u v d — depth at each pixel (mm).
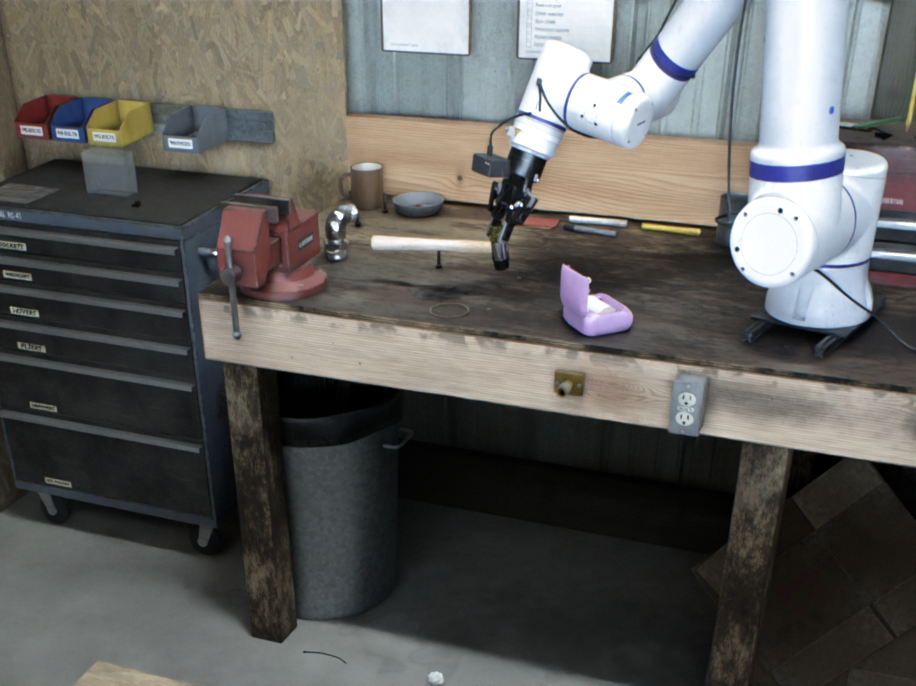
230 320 2789
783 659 3037
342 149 3287
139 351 3324
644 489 3583
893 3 2664
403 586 3529
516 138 2488
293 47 3192
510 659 3237
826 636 2996
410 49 3071
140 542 3766
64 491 3712
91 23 3377
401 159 3238
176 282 3137
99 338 3329
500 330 2555
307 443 3057
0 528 3858
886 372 2337
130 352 3338
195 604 3486
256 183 3361
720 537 3570
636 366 2470
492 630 3344
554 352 2523
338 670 3220
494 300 2691
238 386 2926
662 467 3566
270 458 3033
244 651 3299
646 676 3163
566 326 2562
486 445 3755
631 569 3566
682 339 2490
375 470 3195
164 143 3296
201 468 3457
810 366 2368
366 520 3259
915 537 2894
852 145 2576
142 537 3789
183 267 3128
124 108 3456
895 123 2644
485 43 3137
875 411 2332
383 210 3196
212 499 3500
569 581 3525
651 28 2966
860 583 2950
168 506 3581
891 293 2657
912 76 2722
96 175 3453
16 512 3936
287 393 3423
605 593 3471
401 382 2701
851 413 2352
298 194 3406
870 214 2345
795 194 2195
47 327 3393
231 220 2584
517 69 3137
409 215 3165
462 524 3796
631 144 2407
